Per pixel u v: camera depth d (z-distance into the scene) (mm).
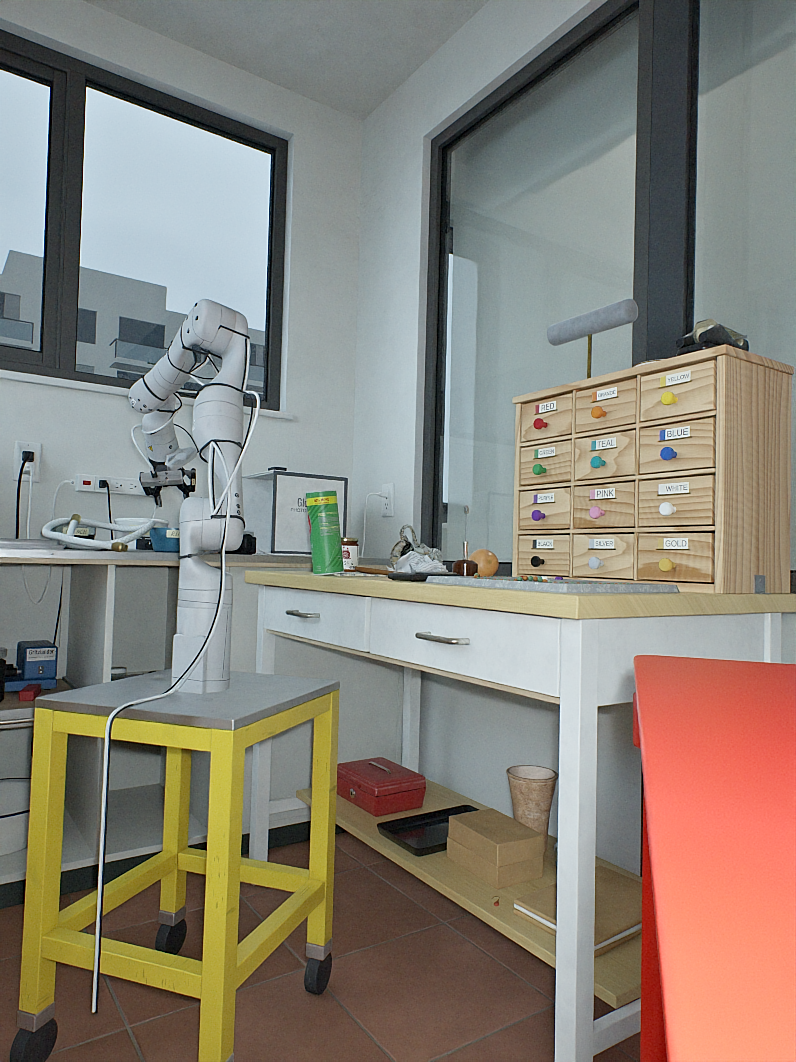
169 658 2203
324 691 1300
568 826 936
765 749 275
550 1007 1307
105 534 2194
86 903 1216
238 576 1887
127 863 1760
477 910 1238
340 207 2674
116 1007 1273
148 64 2291
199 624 1209
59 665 2078
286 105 2557
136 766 2193
